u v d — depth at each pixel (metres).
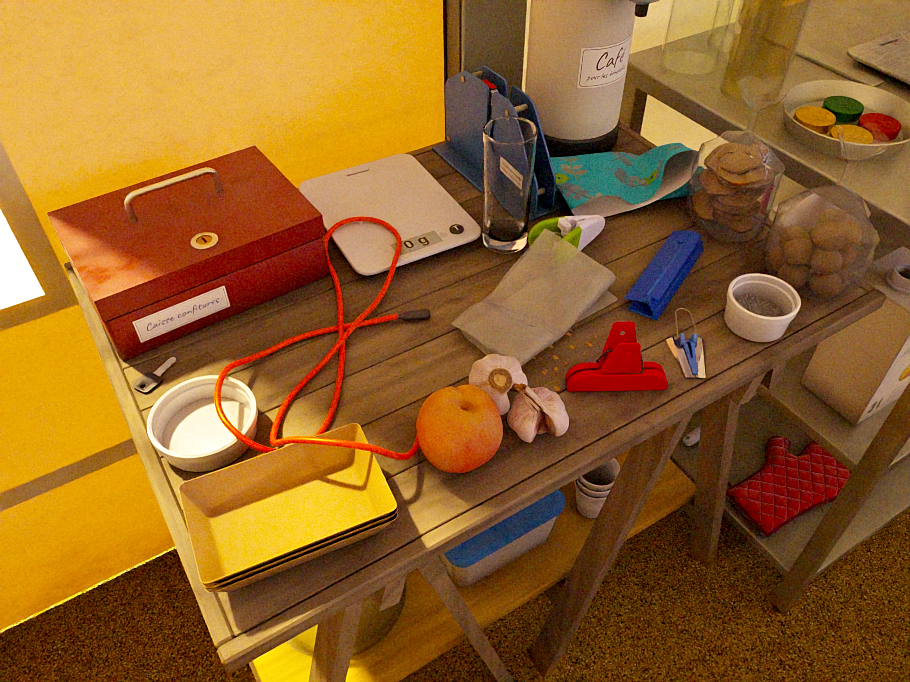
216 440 0.717
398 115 1.152
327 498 0.661
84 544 1.348
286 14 0.969
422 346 0.814
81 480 1.253
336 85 1.068
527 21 1.172
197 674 1.314
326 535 0.635
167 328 0.803
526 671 1.317
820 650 1.342
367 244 0.911
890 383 1.101
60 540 1.310
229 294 0.825
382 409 0.752
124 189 0.871
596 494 1.212
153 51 0.909
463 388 0.678
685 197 1.011
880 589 1.423
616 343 0.744
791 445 1.513
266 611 0.604
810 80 1.119
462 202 1.005
